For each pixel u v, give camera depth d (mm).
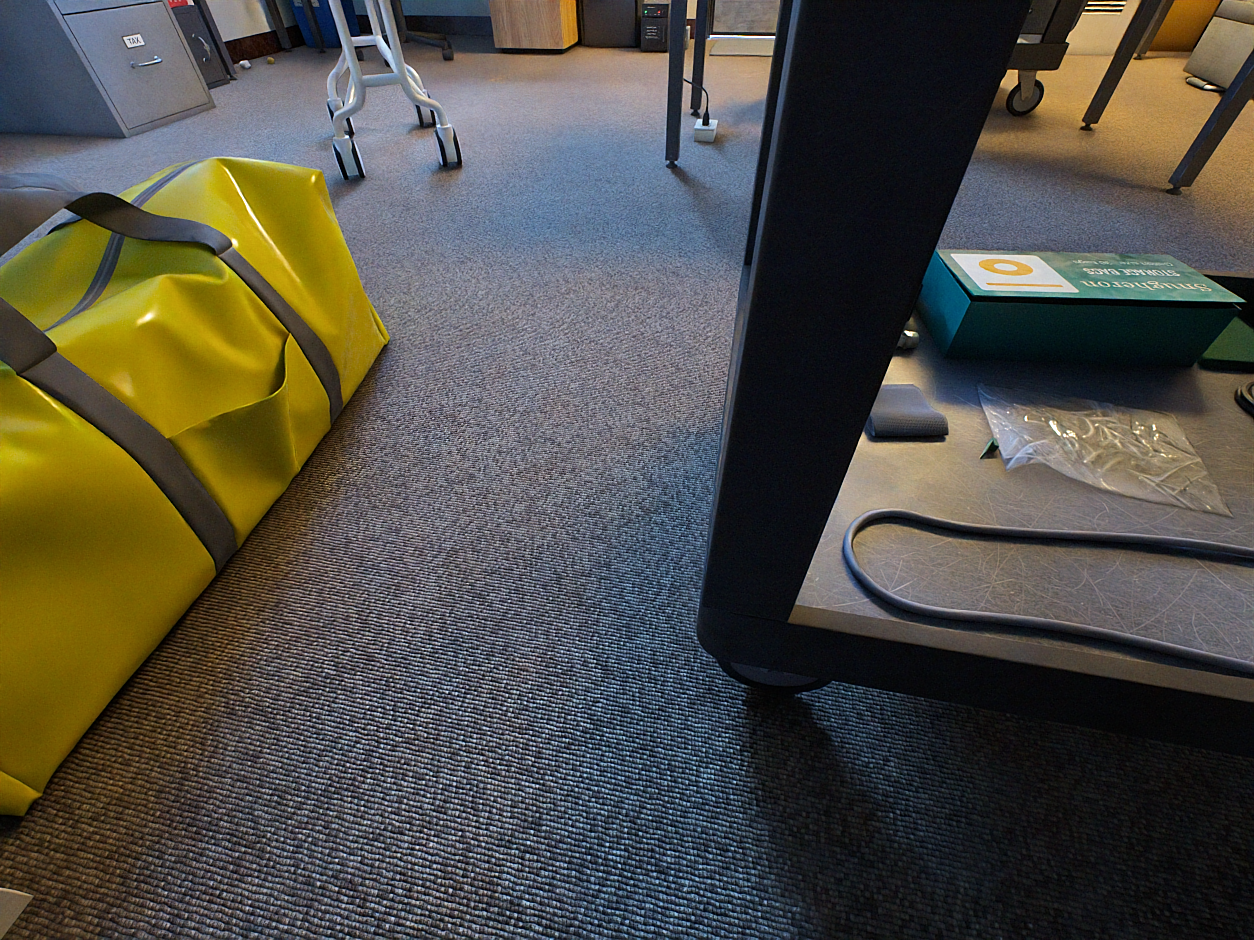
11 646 457
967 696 388
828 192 181
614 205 1517
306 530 722
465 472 794
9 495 435
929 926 434
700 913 441
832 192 181
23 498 443
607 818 488
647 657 593
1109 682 342
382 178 1697
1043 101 2278
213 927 438
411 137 2010
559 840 477
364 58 3160
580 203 1530
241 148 1937
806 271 201
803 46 156
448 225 1432
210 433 597
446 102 2385
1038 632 411
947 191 174
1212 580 440
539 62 3012
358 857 470
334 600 647
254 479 675
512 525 724
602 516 733
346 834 482
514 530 718
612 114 2209
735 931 433
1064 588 437
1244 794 495
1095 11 2865
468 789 505
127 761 526
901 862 463
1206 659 388
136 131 2075
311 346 742
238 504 649
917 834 477
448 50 3043
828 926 434
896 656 370
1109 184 1588
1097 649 401
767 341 224
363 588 658
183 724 549
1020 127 2012
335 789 507
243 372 639
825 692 564
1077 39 2945
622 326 1071
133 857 472
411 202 1551
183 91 2224
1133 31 1771
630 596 646
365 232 1406
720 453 483
